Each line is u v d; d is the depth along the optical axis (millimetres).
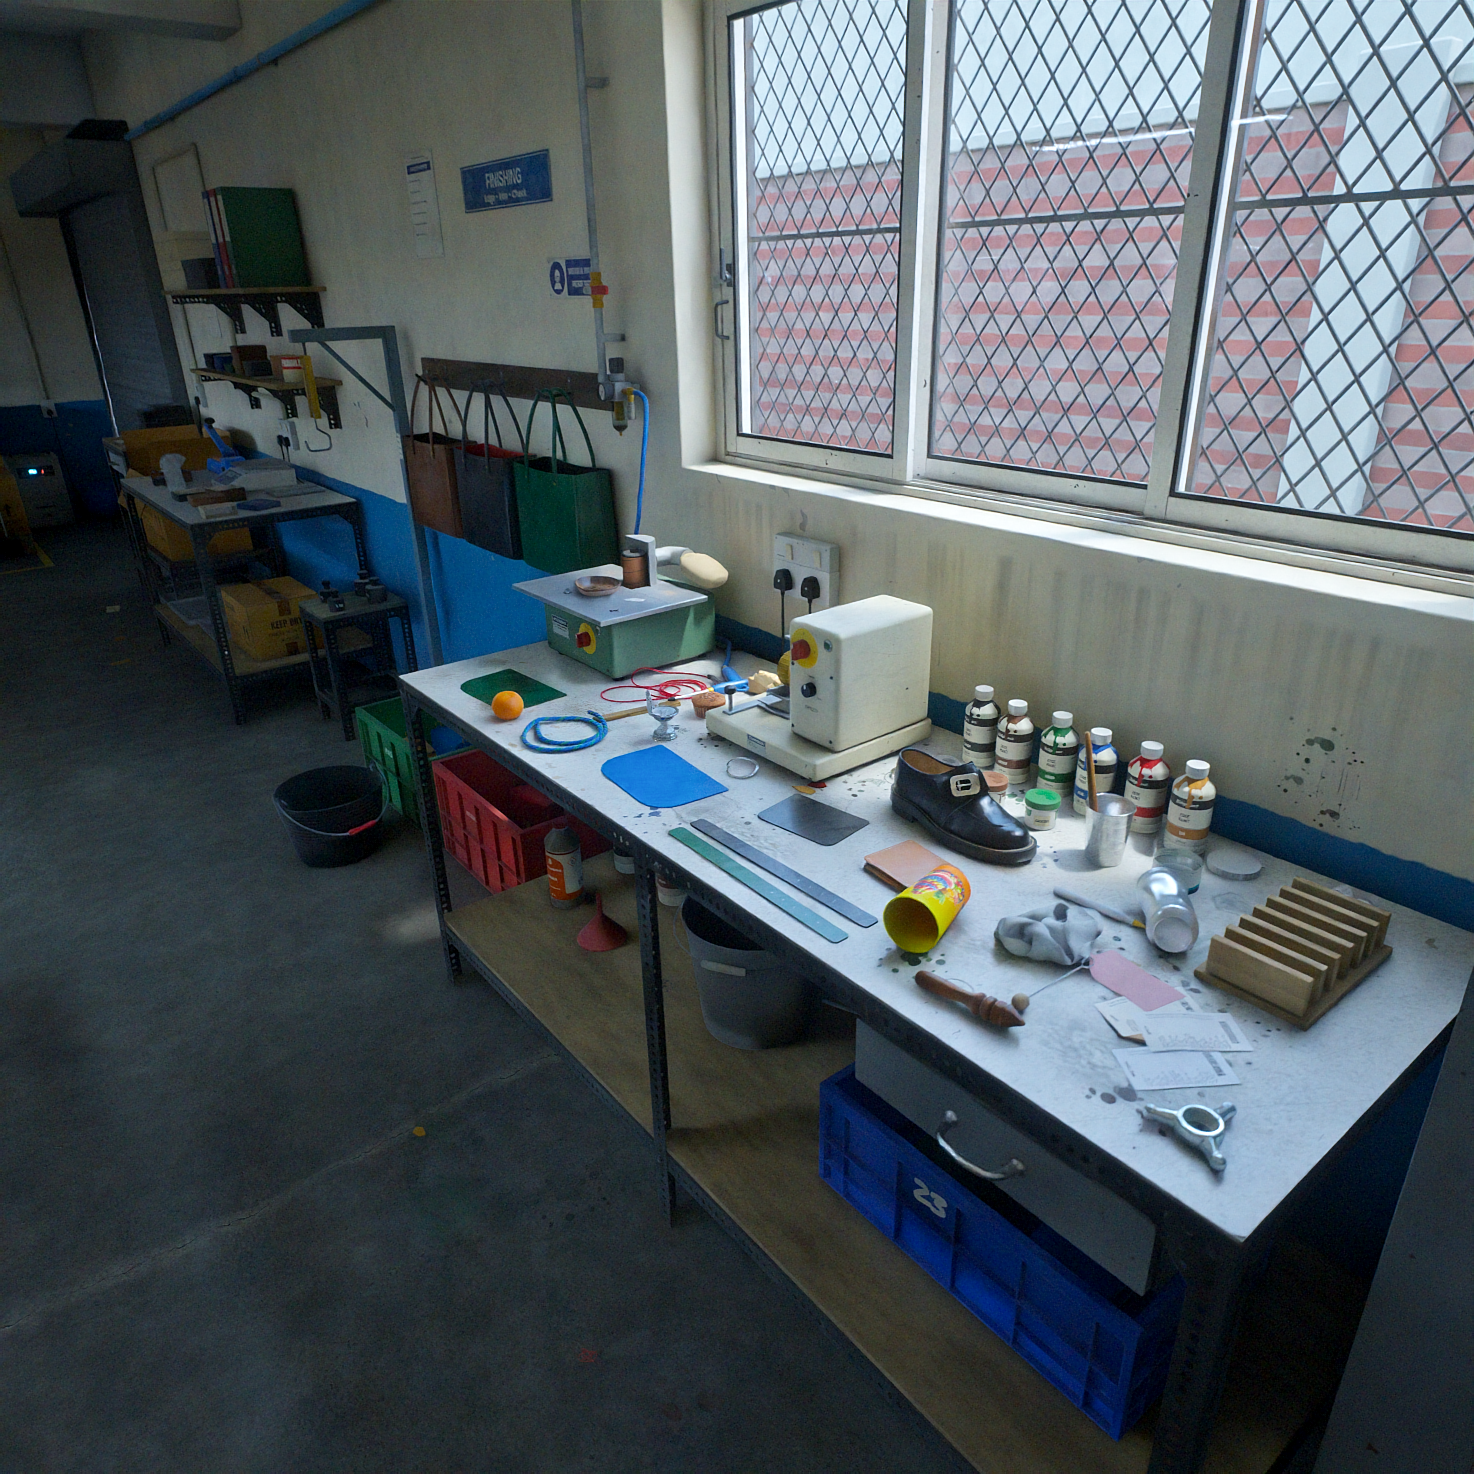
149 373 6863
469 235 3066
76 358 8226
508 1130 2238
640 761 1923
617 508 2831
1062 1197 1119
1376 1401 985
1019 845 1552
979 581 1916
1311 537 1569
